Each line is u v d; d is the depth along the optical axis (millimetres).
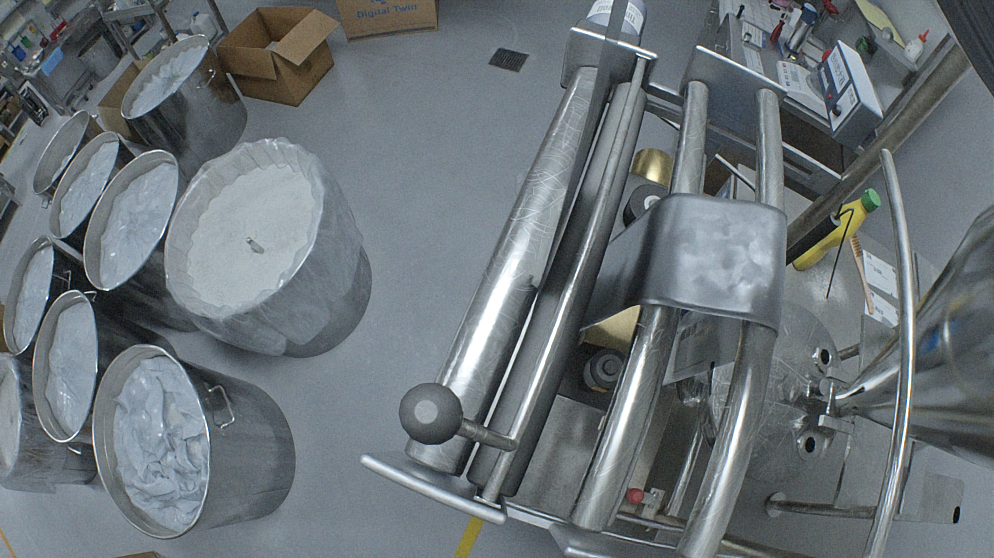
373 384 1572
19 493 1070
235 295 1192
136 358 1045
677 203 247
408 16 2271
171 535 765
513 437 197
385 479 1426
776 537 456
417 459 216
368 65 2282
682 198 247
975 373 110
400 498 1399
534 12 2504
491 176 1945
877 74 912
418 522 1363
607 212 281
